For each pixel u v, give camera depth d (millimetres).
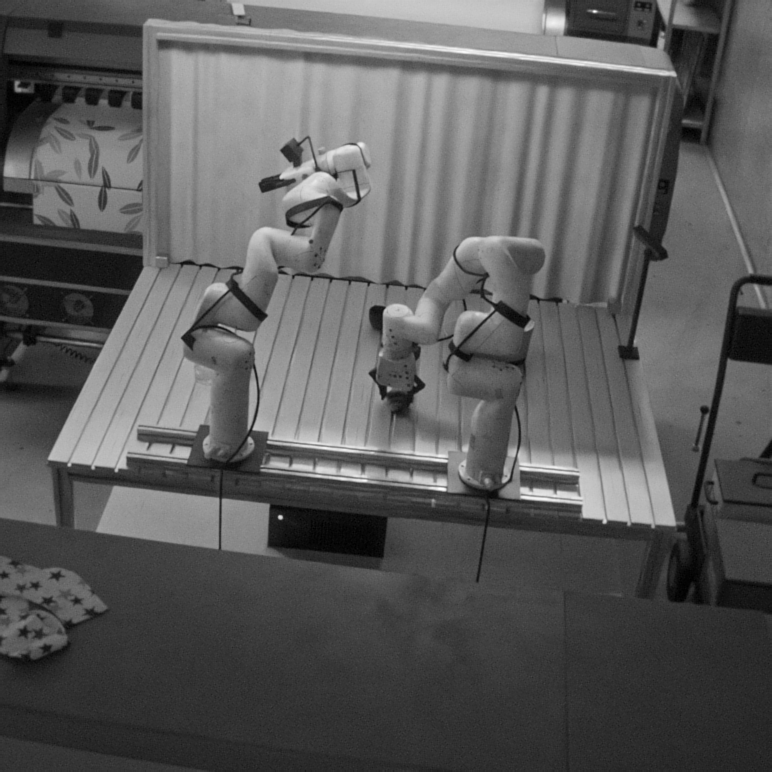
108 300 4296
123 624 1726
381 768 1542
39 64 4492
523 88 3725
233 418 3061
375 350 3696
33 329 4667
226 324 3037
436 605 1809
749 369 5271
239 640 1717
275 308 3873
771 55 6166
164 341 3655
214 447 3093
